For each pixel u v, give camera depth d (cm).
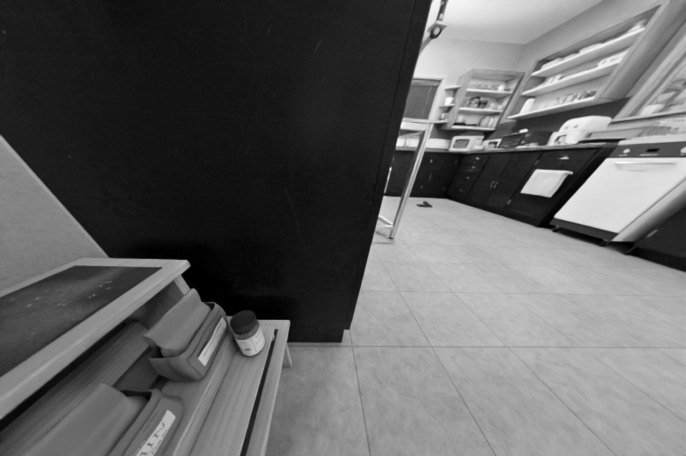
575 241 161.1
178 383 24.6
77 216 31.3
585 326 72.2
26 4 17.6
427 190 327.4
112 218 31.7
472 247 139.0
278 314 50.3
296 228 33.6
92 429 14.0
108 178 27.6
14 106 22.3
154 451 17.2
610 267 119.0
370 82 21.5
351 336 63.4
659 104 151.3
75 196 29.2
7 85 21.1
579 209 159.4
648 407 47.8
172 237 34.3
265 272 40.3
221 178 27.9
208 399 24.5
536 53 244.5
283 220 32.5
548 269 112.9
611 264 123.0
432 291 88.1
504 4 197.3
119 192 28.9
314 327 54.8
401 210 130.4
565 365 57.3
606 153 152.3
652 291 96.2
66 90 21.5
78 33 18.8
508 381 52.2
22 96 21.7
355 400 46.4
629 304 85.7
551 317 75.9
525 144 224.0
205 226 33.0
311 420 42.5
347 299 46.8
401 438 40.4
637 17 156.7
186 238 34.5
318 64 20.5
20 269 26.1
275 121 23.6
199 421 22.7
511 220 218.1
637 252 135.5
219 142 25.0
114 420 15.0
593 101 181.2
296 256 37.7
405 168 303.8
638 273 113.3
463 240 151.5
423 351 59.5
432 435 41.0
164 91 21.7
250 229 33.5
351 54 20.1
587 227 155.4
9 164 24.9
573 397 49.2
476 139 292.1
